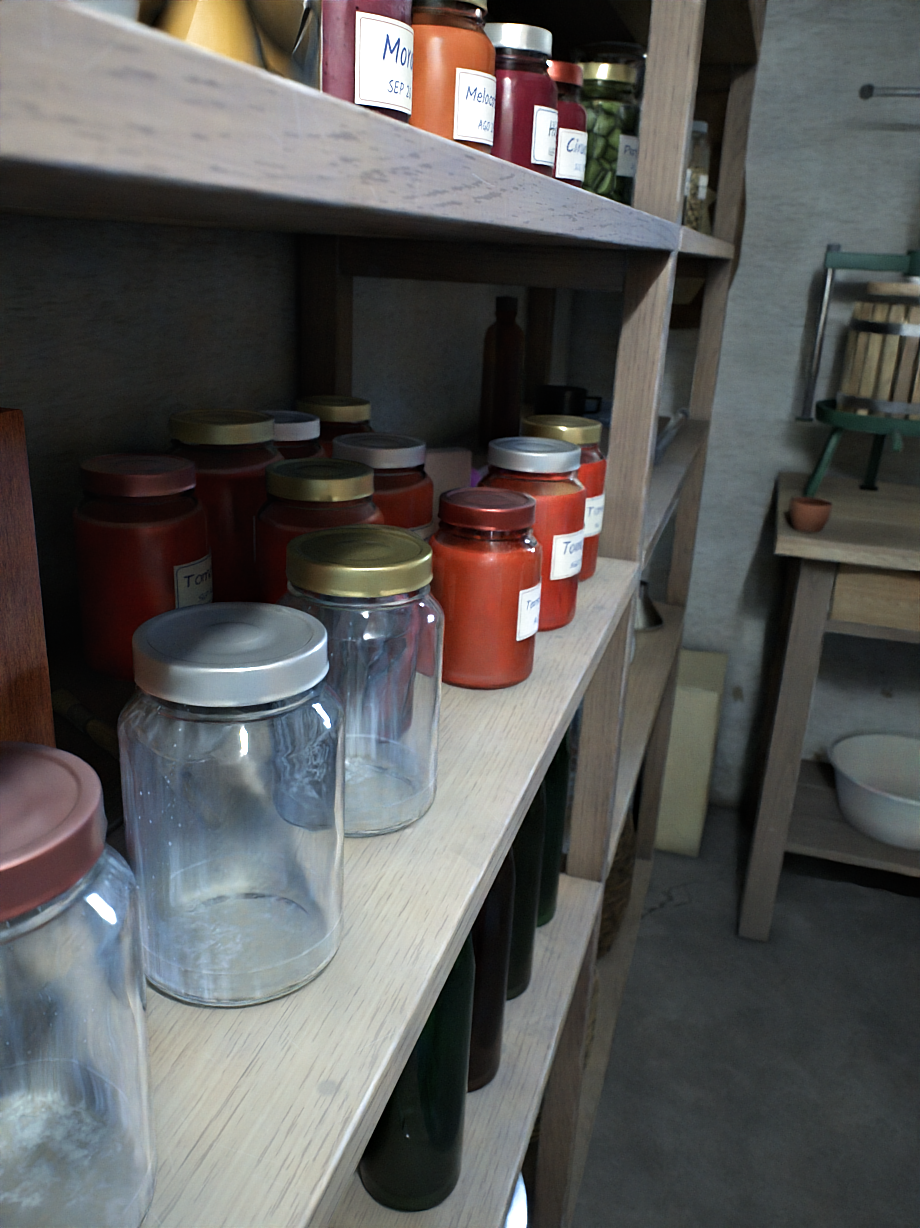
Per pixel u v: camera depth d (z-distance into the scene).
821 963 1.998
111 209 0.338
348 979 0.397
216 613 0.388
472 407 1.631
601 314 2.269
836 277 2.106
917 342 1.787
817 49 1.990
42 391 0.662
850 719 2.391
